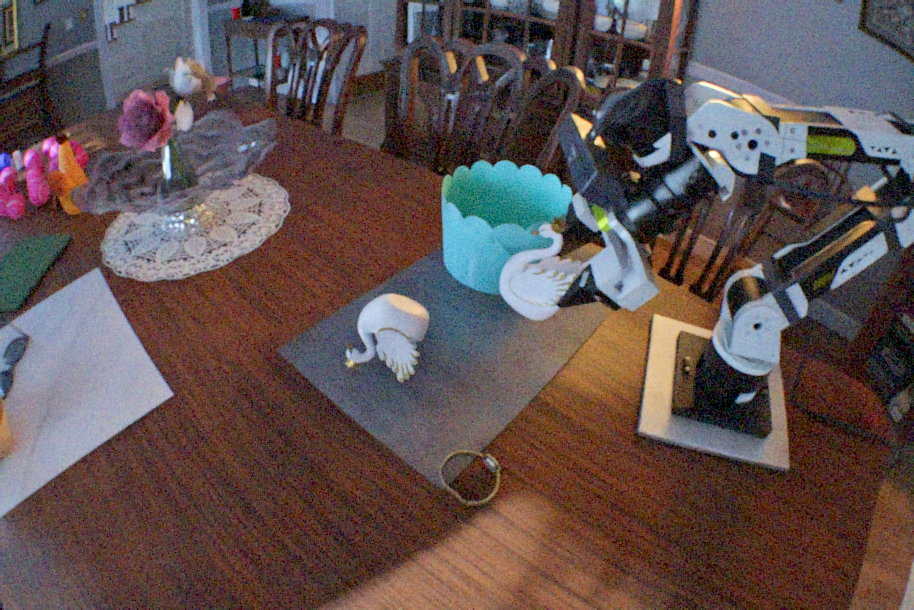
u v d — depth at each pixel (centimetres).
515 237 61.6
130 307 62.2
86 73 281.4
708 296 90.9
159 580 33.4
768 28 145.1
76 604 27.8
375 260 74.0
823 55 133.2
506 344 61.4
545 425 52.2
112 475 41.2
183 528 38.4
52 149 102.2
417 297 67.6
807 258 41.0
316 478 45.3
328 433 49.8
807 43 135.8
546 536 41.7
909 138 26.9
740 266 162.1
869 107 128.1
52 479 38.3
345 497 44.0
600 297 42.3
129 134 57.7
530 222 78.3
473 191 76.1
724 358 49.1
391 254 75.4
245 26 321.5
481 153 225.0
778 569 35.9
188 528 38.6
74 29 249.2
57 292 62.9
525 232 61.3
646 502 44.3
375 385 55.2
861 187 147.0
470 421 52.0
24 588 26.0
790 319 43.2
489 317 65.2
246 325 61.4
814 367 59.5
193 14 344.2
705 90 38.3
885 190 34.4
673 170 39.5
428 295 68.0
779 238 177.1
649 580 37.4
